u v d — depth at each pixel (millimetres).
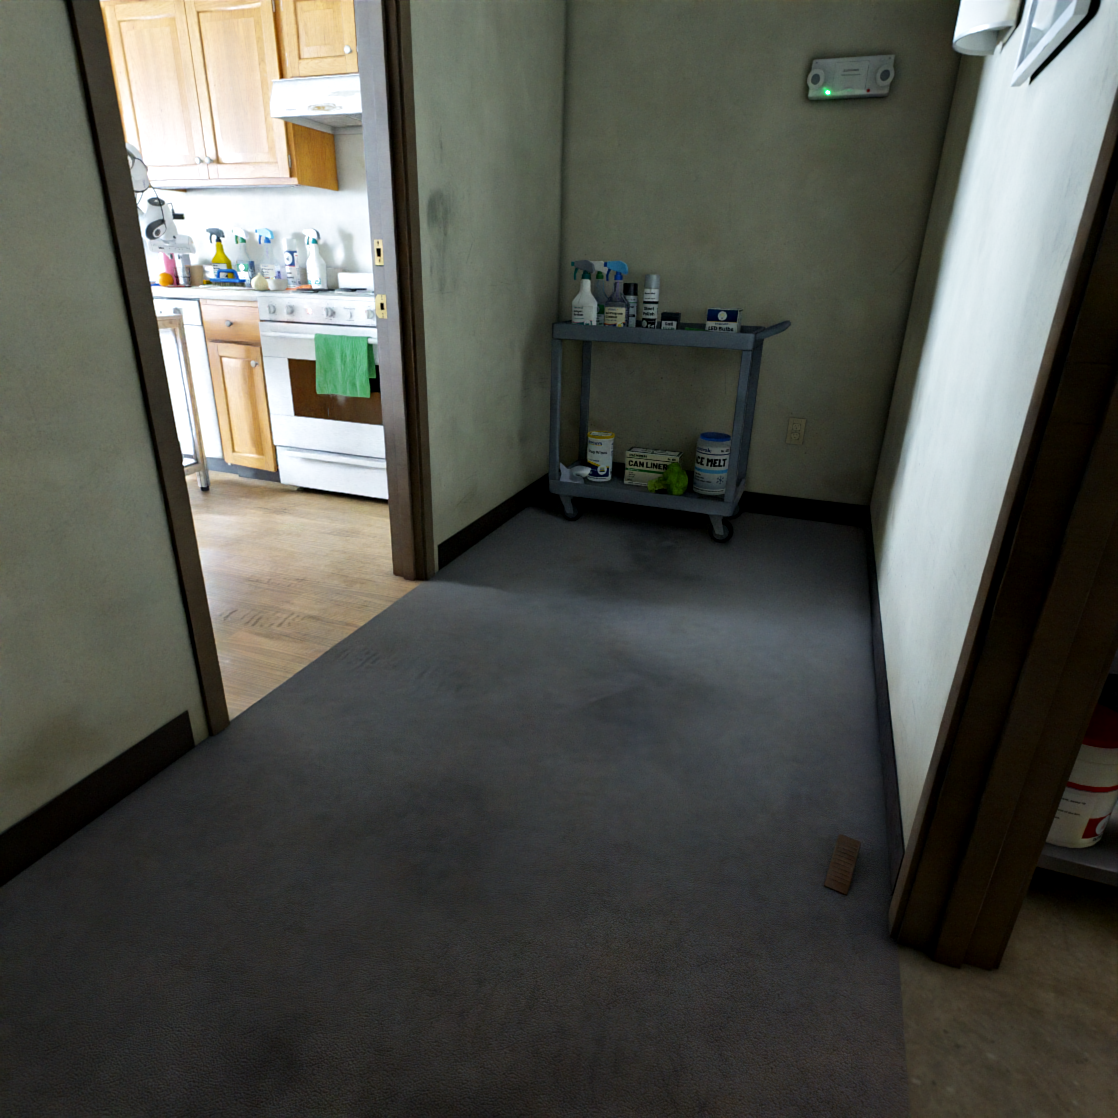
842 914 1264
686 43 2815
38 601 1259
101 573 1365
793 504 3294
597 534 3049
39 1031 1039
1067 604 921
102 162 1233
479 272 2582
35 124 1134
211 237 3778
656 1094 980
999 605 964
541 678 1967
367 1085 982
